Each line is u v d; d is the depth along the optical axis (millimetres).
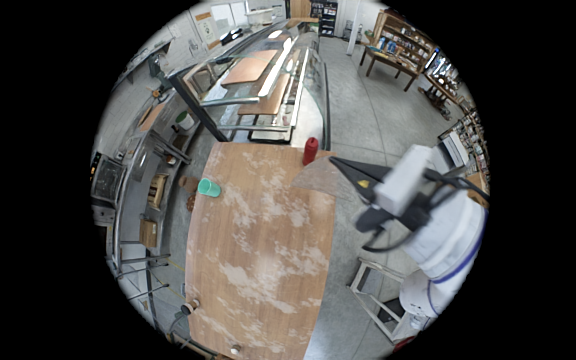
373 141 1700
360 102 1989
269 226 534
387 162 1587
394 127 1805
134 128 878
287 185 589
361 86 2187
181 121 1405
